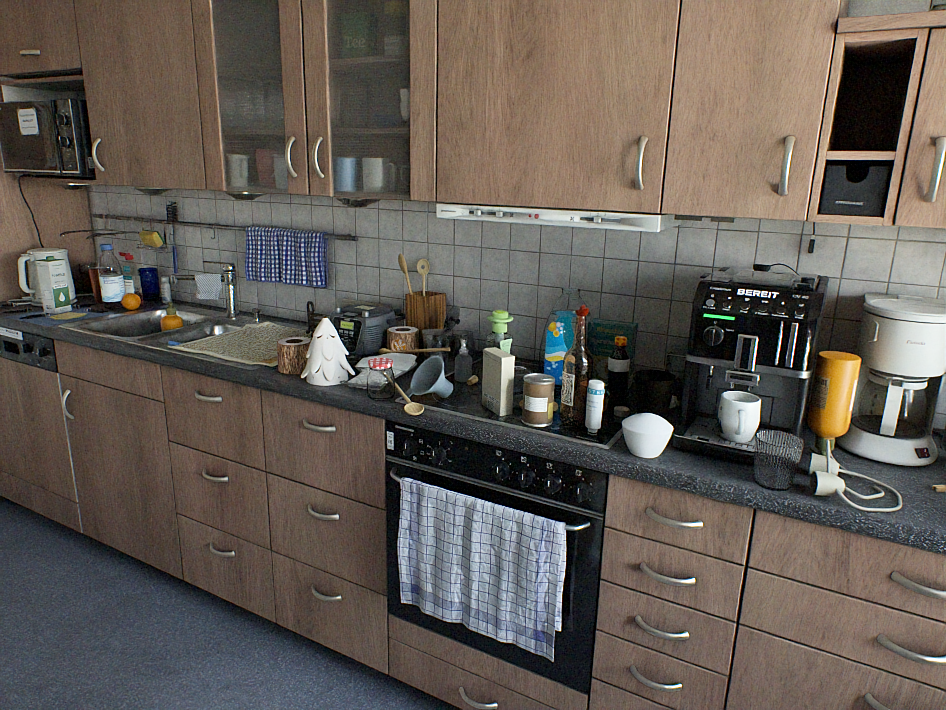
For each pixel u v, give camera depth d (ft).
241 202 8.567
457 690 6.018
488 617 5.403
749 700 4.644
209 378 6.746
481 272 7.065
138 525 8.028
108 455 8.005
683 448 4.755
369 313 7.030
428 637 6.047
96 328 8.311
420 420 5.445
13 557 8.773
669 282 6.121
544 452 4.935
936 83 3.998
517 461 5.144
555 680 5.443
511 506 5.268
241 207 8.587
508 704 5.754
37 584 8.229
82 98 9.642
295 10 6.163
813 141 4.376
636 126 4.904
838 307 5.491
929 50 3.979
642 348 6.388
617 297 6.395
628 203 5.060
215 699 6.529
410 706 6.495
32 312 8.711
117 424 7.758
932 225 4.164
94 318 8.420
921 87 4.037
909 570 3.955
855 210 4.378
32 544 9.076
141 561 8.745
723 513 4.434
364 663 6.562
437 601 5.626
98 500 8.355
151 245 9.205
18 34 8.292
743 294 4.679
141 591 8.138
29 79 8.502
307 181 6.557
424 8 5.523
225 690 6.643
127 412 7.602
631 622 4.969
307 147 6.479
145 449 7.592
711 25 4.516
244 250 8.737
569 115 5.130
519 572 5.126
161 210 9.366
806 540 4.209
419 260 7.290
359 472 6.006
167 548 7.830
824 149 4.364
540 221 5.443
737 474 4.482
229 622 7.624
